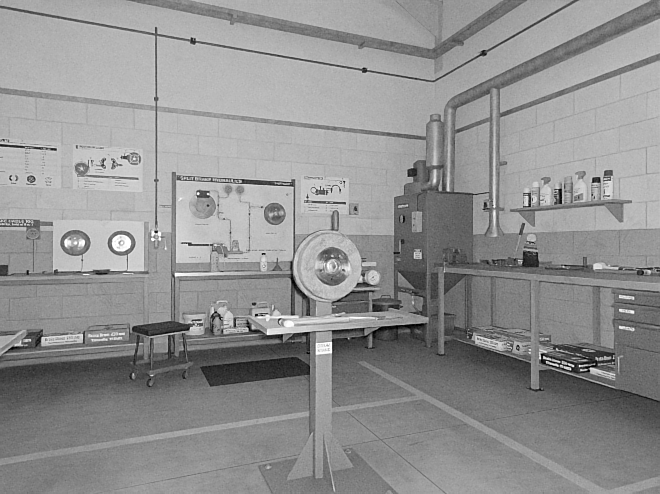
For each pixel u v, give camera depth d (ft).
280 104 16.357
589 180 12.366
